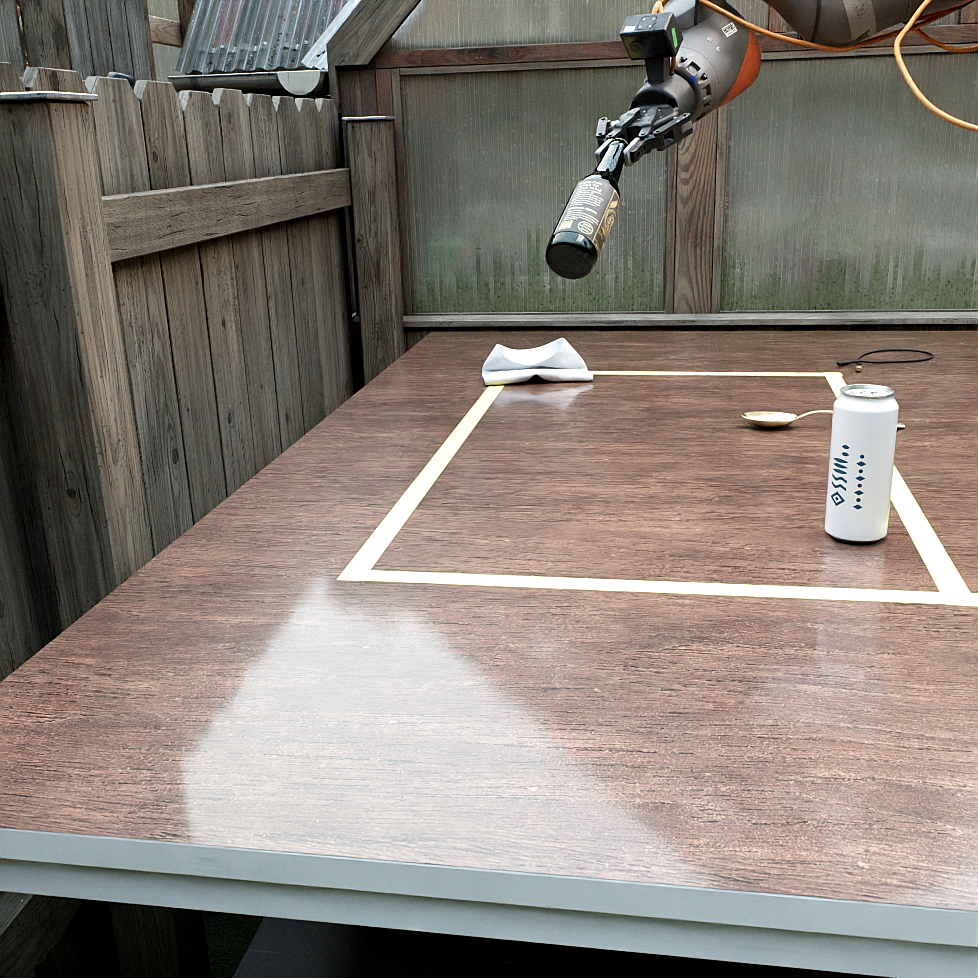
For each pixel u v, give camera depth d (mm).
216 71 3739
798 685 870
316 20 3735
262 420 2052
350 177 2459
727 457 1480
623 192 2496
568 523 1249
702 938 666
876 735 796
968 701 838
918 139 2367
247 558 1175
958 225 2411
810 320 2481
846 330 2491
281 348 2148
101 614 1045
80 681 915
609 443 1565
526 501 1328
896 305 2485
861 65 2337
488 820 711
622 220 2517
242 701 873
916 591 1037
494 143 2505
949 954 640
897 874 648
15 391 1254
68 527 1233
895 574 1078
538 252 2570
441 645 959
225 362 1867
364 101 2507
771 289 2516
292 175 2083
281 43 3702
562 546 1180
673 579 1083
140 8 3609
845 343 2225
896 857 663
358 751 797
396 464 1497
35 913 1244
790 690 863
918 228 2425
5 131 1095
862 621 979
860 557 1123
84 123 1150
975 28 2271
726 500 1309
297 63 3650
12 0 3053
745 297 2531
